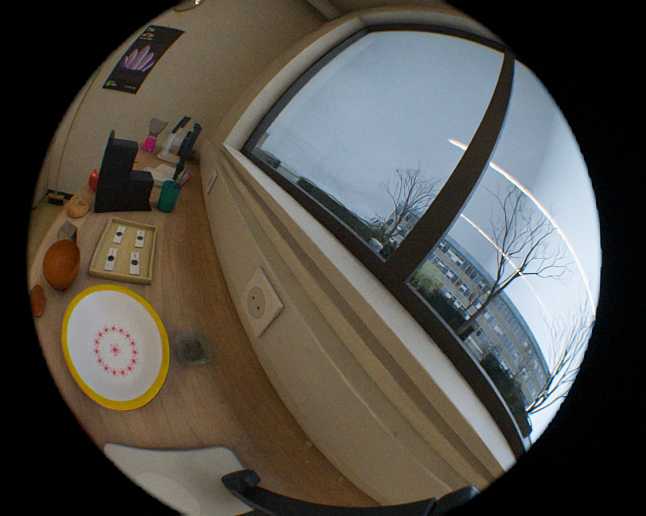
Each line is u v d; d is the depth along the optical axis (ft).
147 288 0.886
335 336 0.758
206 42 1.457
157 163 2.300
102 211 0.806
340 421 0.524
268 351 0.827
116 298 0.562
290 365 0.726
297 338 0.724
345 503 0.279
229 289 1.498
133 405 0.262
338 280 0.750
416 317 0.915
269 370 1.053
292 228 0.967
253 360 1.086
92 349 0.284
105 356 0.342
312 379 0.644
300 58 2.012
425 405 0.473
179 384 0.611
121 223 0.964
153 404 0.404
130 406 0.245
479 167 0.713
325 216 1.441
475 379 0.575
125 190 0.967
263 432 0.663
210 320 1.116
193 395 0.618
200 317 1.074
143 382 0.416
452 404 0.356
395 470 0.298
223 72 2.607
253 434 0.621
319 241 0.930
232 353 1.026
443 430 0.368
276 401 0.906
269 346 0.827
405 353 0.529
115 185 0.824
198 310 1.105
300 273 0.995
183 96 2.506
